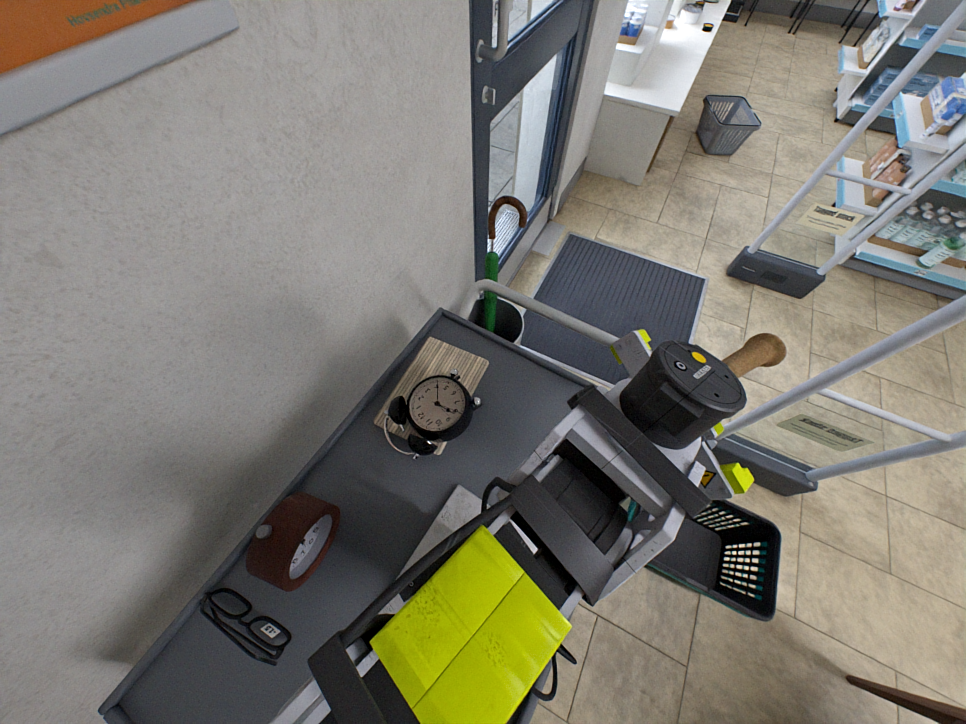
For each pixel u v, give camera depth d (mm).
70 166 304
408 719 150
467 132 870
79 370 368
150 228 373
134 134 332
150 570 553
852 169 1969
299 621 470
